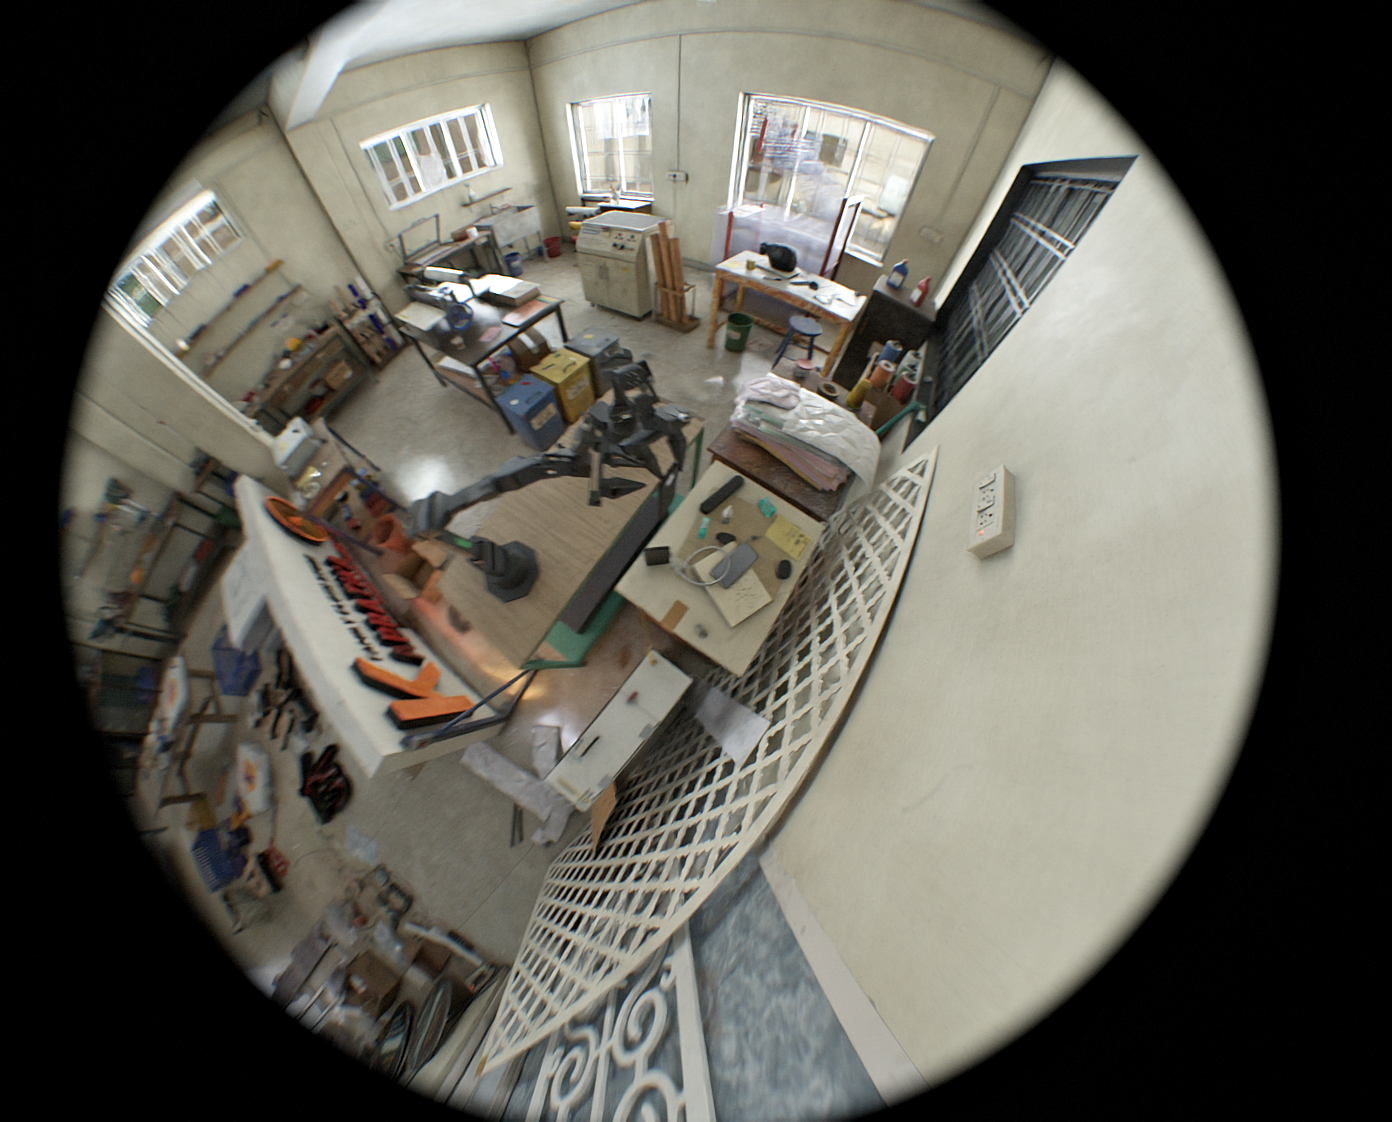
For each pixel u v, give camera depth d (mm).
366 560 1838
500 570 874
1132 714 99
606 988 308
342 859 958
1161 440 132
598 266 2452
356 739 663
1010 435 481
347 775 1224
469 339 1712
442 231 2557
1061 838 98
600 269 2472
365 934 731
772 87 1295
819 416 1109
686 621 955
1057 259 1072
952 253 1681
